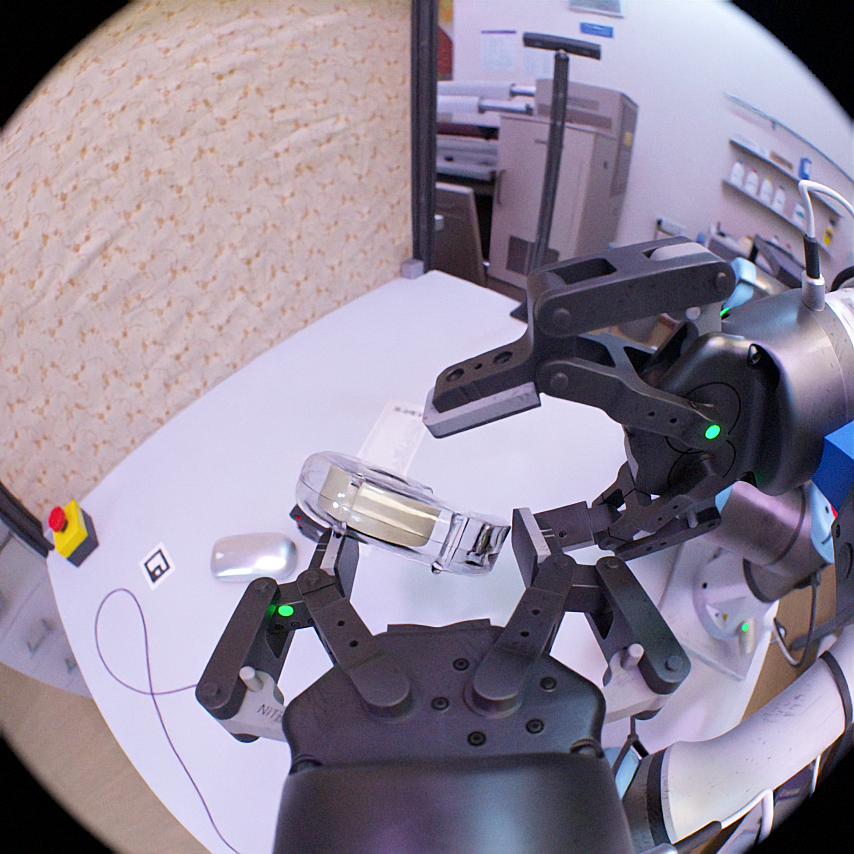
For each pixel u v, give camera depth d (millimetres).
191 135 291
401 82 468
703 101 960
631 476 147
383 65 413
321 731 64
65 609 283
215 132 316
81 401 361
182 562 372
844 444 56
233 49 220
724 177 1264
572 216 1082
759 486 100
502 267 1428
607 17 824
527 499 445
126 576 344
